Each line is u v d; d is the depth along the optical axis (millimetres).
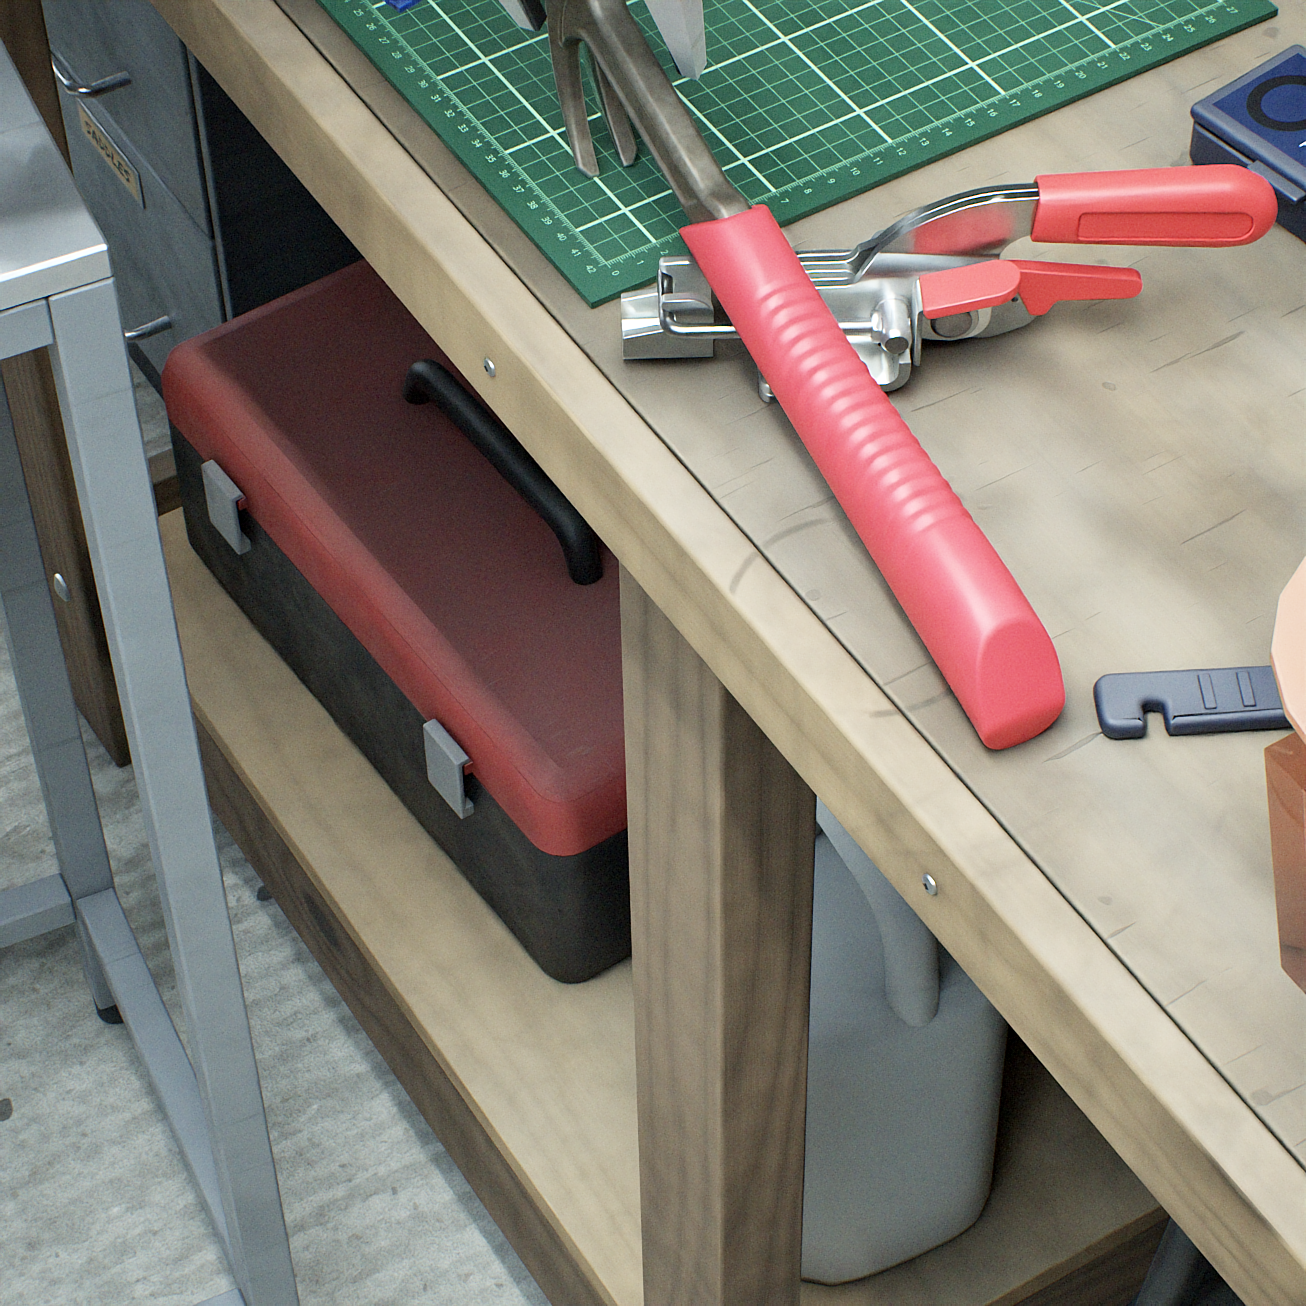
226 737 1953
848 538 1099
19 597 1783
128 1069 2053
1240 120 1193
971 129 1227
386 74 1254
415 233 1202
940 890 1031
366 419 1891
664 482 1117
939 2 1277
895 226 1122
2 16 1764
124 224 2274
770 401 1140
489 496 1849
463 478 1859
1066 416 1134
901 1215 1670
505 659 1771
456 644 1778
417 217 1206
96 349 1268
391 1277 1954
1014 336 1160
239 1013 1593
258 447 1882
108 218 2304
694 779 1256
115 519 1334
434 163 1226
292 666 1971
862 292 1130
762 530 1102
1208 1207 956
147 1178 2001
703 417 1137
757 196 1205
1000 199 1108
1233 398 1139
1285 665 864
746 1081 1390
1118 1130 989
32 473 2060
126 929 1958
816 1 1278
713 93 1243
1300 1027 969
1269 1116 949
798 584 1086
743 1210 1463
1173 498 1108
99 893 1976
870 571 1089
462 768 1772
